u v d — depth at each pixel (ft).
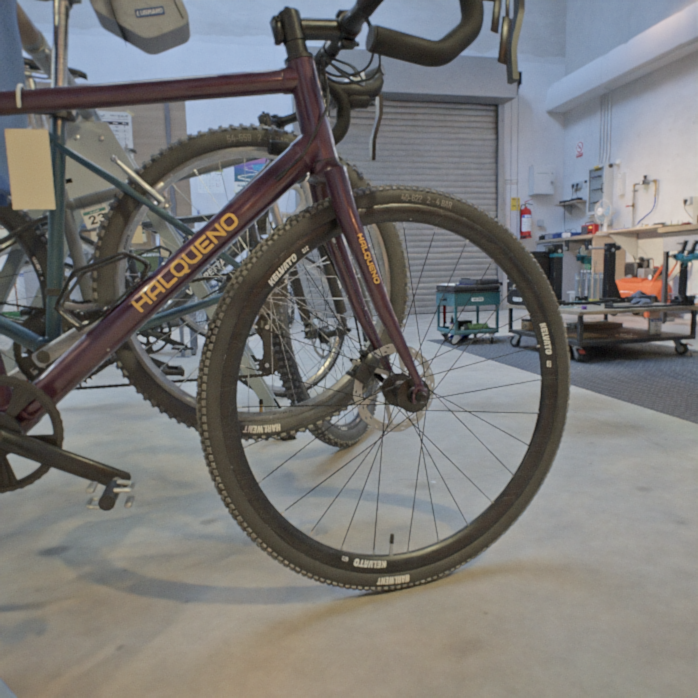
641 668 2.612
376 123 3.817
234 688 2.556
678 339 11.115
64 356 2.753
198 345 15.213
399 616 3.055
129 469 5.516
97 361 2.783
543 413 3.566
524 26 23.798
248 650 2.812
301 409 4.087
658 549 3.695
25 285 19.010
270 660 2.735
